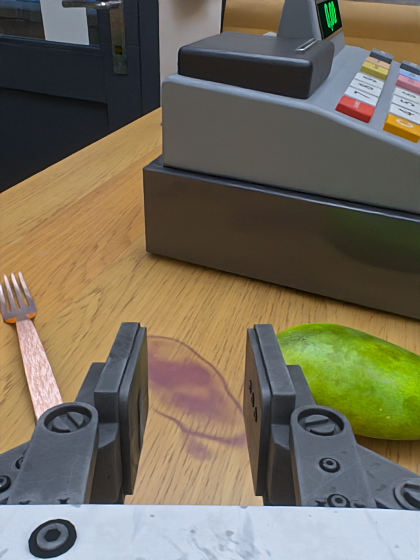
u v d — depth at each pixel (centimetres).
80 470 8.0
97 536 5.9
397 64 55.9
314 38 43.9
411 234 35.8
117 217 53.8
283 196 38.0
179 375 34.1
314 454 8.5
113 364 11.1
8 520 6.2
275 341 12.4
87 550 5.6
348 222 37.1
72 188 59.8
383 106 39.4
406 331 39.2
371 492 7.7
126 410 10.2
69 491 7.6
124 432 10.4
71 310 39.8
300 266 40.9
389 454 29.3
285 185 38.3
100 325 38.3
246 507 6.5
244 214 40.2
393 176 34.7
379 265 38.1
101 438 9.7
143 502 26.2
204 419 31.0
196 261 45.0
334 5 51.7
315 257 39.9
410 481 8.4
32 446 8.6
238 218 40.7
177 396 32.4
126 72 129.5
